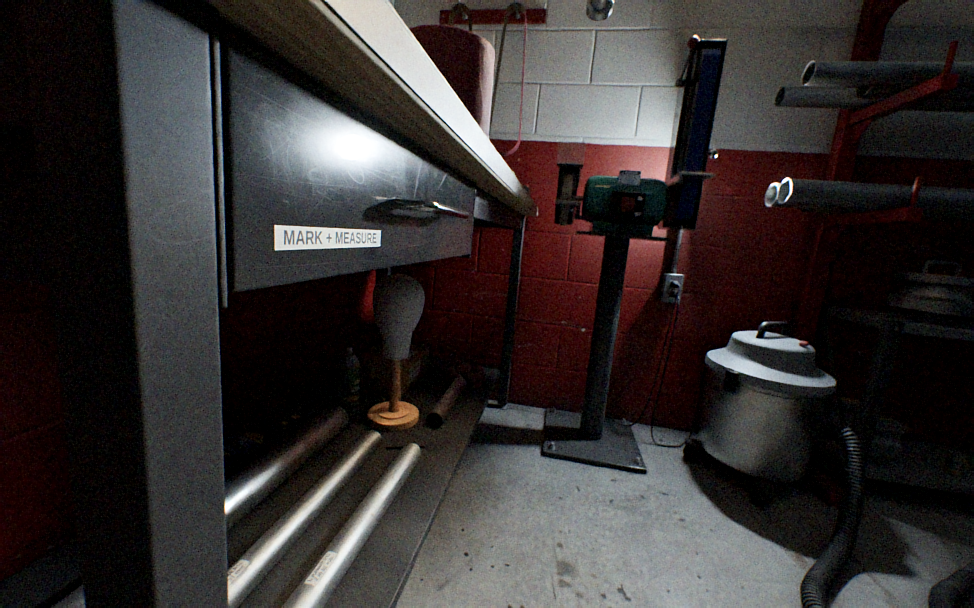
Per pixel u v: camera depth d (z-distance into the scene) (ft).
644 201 4.032
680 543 3.325
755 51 4.576
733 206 4.865
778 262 4.866
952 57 3.297
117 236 0.461
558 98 5.051
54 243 0.480
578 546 3.197
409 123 1.065
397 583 2.078
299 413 3.788
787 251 4.829
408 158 1.240
